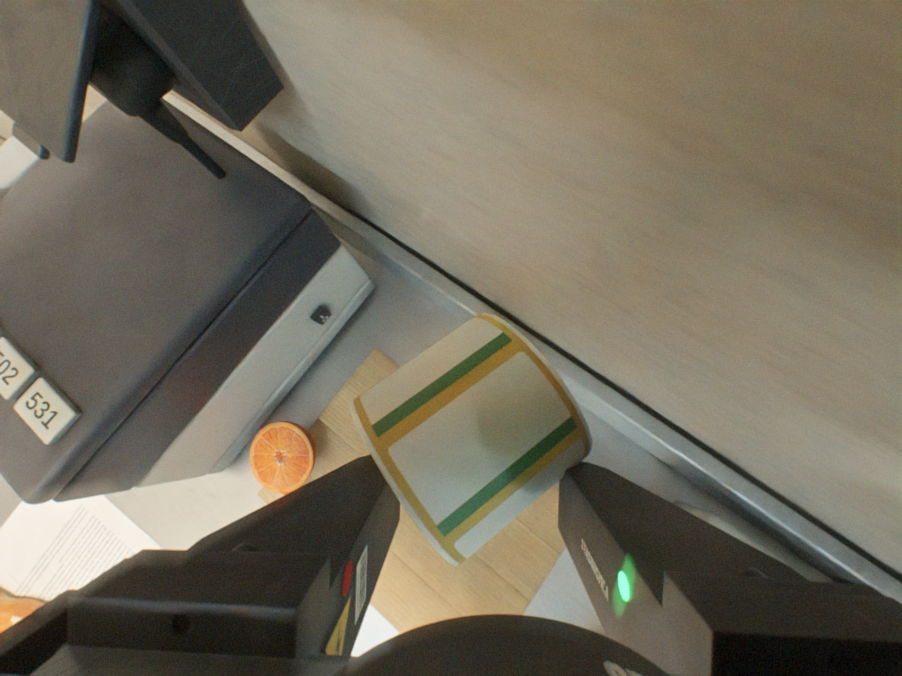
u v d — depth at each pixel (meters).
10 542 0.364
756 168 0.090
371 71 0.157
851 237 0.089
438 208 0.232
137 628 0.053
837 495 0.212
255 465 0.332
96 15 0.140
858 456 0.166
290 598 0.054
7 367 0.219
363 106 0.185
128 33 0.162
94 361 0.221
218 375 0.267
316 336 0.347
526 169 0.146
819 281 0.105
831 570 0.270
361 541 0.085
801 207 0.091
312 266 0.283
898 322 0.100
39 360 0.224
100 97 0.421
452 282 0.326
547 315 0.268
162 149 0.256
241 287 0.238
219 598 0.054
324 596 0.063
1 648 0.051
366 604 0.092
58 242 0.244
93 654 0.052
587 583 0.101
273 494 0.348
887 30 0.059
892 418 0.132
